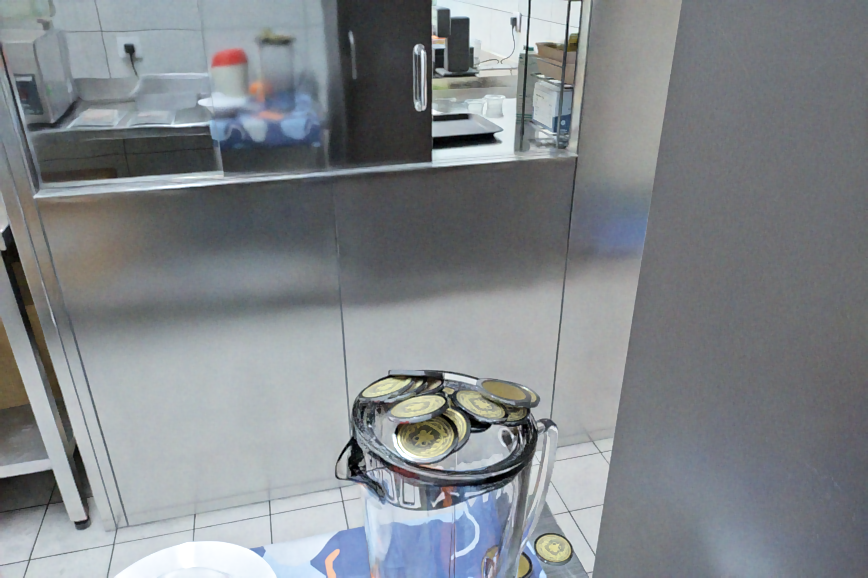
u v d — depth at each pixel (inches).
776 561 18.08
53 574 65.25
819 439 16.09
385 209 62.12
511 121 79.54
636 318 23.69
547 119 70.20
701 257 19.69
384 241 63.53
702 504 21.11
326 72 55.70
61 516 71.95
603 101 62.93
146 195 56.06
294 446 71.44
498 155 64.18
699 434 20.83
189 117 55.40
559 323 73.34
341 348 67.55
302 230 60.95
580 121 63.41
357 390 70.32
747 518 19.05
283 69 54.73
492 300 69.67
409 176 61.29
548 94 69.23
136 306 60.10
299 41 54.10
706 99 18.64
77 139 53.97
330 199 60.33
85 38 51.01
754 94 16.84
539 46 69.83
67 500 68.11
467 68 118.26
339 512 72.44
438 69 120.60
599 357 76.94
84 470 78.33
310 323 65.38
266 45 53.61
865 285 14.33
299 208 59.96
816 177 15.26
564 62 63.17
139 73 53.01
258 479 72.15
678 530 22.64
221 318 62.74
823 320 15.55
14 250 85.80
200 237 58.82
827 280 15.30
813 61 14.96
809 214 15.58
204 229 58.59
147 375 63.38
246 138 56.40
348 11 54.05
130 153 55.46
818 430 16.09
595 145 64.76
